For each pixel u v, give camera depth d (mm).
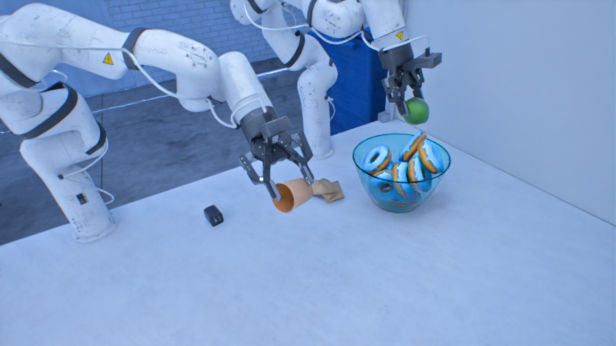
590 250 788
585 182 872
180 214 1017
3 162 3024
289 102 3681
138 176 2648
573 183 898
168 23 4376
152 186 2515
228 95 634
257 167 1205
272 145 630
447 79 1147
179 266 845
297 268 810
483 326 657
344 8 749
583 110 824
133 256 887
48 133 764
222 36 4753
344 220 938
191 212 1021
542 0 825
